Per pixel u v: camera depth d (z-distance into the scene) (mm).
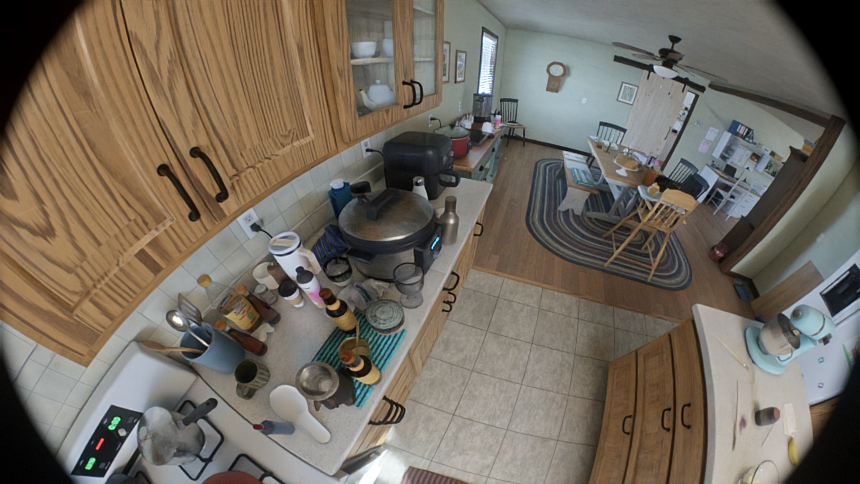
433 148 1001
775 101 867
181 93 204
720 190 2783
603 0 947
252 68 285
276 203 795
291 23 290
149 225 236
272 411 490
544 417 1137
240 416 467
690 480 276
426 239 738
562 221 2535
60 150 83
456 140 1513
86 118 100
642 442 611
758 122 1810
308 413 494
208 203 322
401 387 883
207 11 157
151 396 356
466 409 1213
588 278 1935
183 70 189
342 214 735
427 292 813
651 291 1784
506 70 3610
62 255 112
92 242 153
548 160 3843
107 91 108
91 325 150
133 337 370
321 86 441
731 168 2636
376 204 676
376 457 750
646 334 1476
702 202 3200
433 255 807
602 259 2098
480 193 1281
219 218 351
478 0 1590
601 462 752
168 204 254
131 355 329
